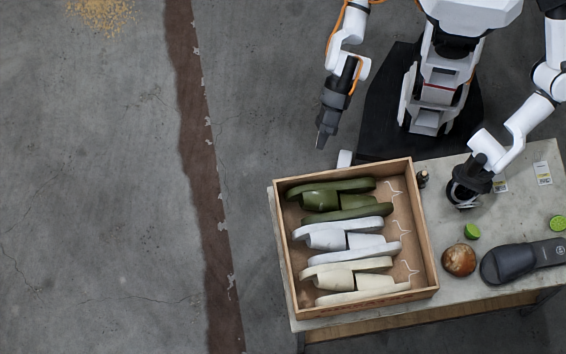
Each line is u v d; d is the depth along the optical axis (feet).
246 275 12.291
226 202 12.578
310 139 12.818
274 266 12.321
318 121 9.409
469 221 9.891
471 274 9.730
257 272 12.301
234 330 12.088
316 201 9.620
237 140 12.827
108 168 12.735
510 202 9.945
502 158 8.885
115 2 13.442
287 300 9.676
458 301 9.651
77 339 12.080
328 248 9.574
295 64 13.138
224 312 12.156
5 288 12.282
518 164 10.064
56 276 12.319
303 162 12.725
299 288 9.684
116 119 12.936
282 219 9.896
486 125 12.844
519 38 13.209
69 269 12.343
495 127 12.834
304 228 9.476
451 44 9.487
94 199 12.613
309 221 9.638
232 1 13.429
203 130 12.875
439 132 11.763
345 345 12.016
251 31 13.291
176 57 13.191
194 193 12.619
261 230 12.462
